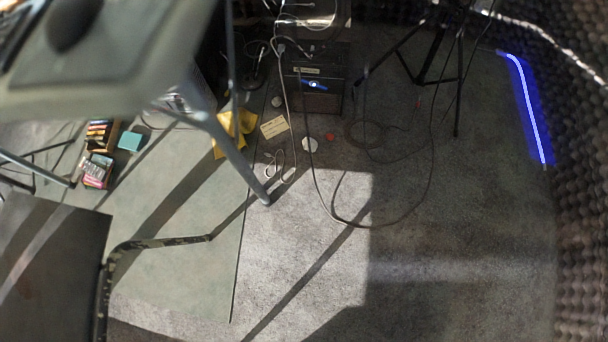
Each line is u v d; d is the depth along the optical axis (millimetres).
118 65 180
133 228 898
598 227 571
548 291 716
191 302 809
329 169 921
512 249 783
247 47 1111
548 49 826
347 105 992
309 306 791
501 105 956
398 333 742
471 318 730
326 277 815
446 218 840
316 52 680
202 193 921
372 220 859
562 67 740
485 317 724
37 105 197
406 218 852
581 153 672
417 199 868
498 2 866
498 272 766
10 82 199
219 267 841
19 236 454
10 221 468
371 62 1048
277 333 770
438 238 823
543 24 824
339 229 858
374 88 1008
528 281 740
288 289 811
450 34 1077
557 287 708
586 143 648
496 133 919
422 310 757
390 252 824
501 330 701
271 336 768
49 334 375
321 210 881
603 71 525
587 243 610
